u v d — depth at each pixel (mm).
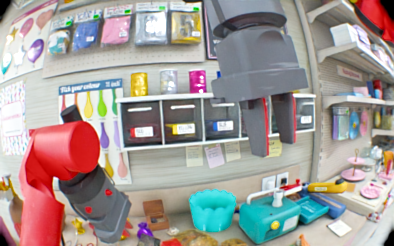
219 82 165
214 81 173
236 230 670
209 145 870
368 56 692
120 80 754
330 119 1065
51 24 620
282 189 627
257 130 181
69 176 199
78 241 524
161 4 687
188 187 843
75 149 186
